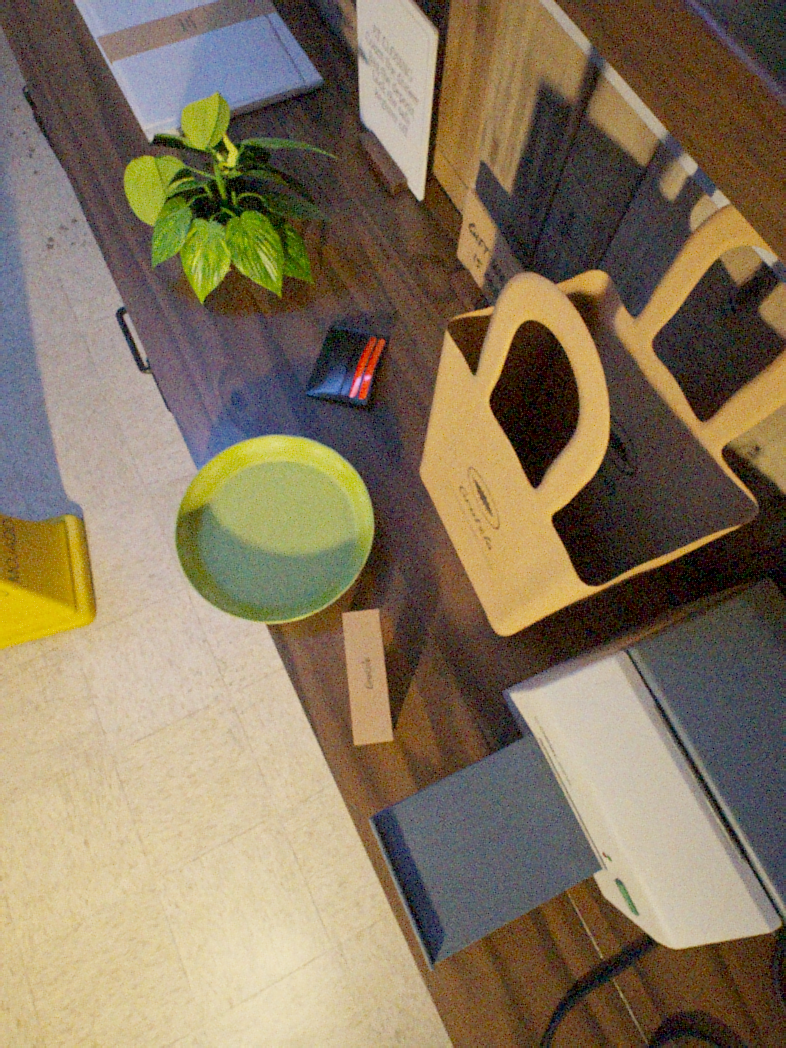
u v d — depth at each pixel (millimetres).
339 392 659
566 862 476
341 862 1310
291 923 1271
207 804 1340
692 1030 484
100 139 784
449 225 754
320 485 627
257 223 639
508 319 305
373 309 709
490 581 535
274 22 846
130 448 1617
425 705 565
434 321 706
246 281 718
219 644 1455
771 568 531
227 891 1286
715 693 409
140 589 1493
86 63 829
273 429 654
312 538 609
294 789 1355
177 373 674
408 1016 1223
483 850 477
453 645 584
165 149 782
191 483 599
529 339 466
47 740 1374
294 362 683
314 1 888
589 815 446
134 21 838
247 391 669
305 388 672
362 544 597
